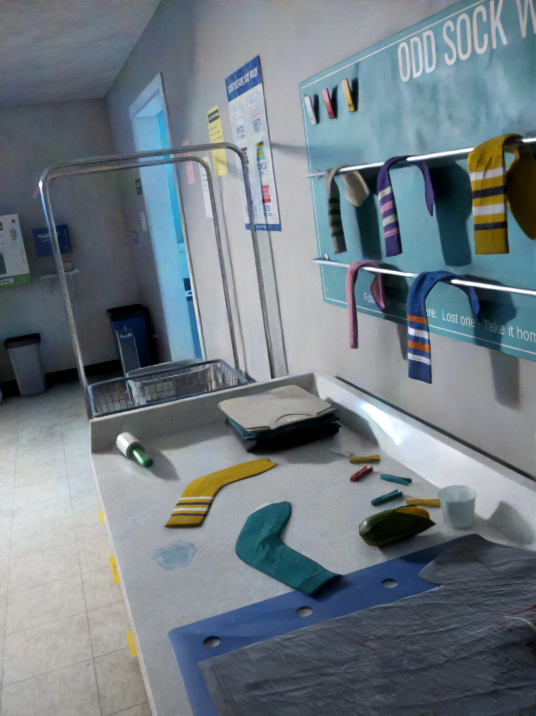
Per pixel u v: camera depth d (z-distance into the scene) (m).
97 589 2.778
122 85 4.976
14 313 6.127
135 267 6.323
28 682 2.267
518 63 1.104
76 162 2.272
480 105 1.216
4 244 5.762
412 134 1.444
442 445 1.482
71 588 2.811
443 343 1.531
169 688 0.961
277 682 0.930
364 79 1.589
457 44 1.241
